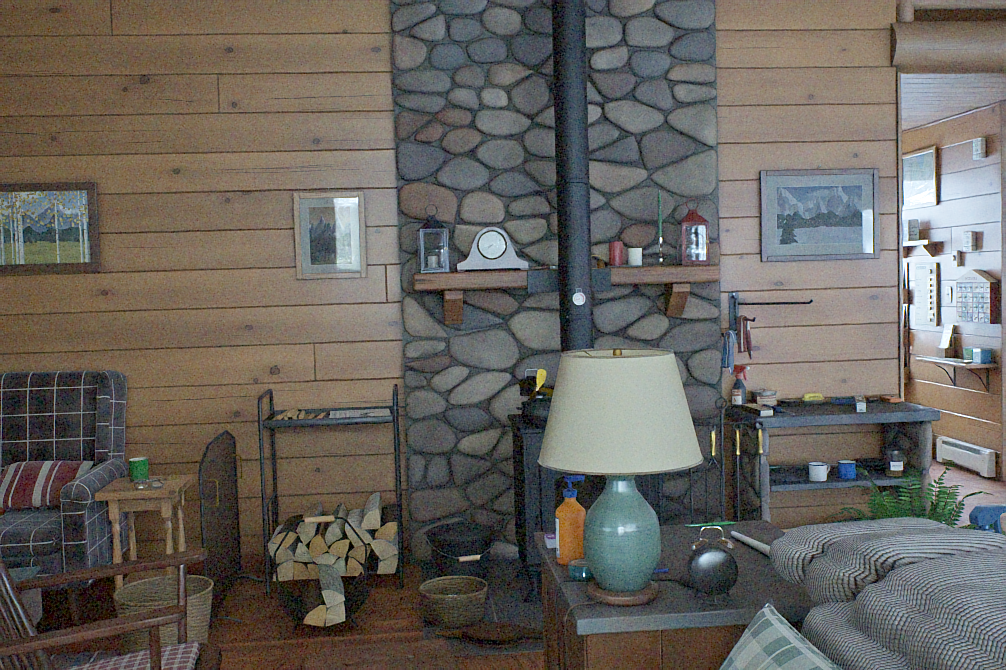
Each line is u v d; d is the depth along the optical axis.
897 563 1.525
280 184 4.835
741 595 2.086
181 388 4.842
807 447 5.148
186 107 4.775
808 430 5.143
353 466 4.938
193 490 4.872
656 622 1.982
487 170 4.875
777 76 5.034
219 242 4.823
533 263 4.915
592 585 2.106
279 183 4.834
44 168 4.730
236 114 4.798
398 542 4.544
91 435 4.652
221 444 4.485
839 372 5.143
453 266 4.873
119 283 4.790
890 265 5.138
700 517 5.057
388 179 4.881
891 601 1.424
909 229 7.457
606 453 1.935
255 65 4.795
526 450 4.240
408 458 4.930
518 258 4.756
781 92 5.040
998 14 8.023
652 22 4.900
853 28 5.056
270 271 4.852
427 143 4.859
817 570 1.650
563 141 4.480
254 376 4.870
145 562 2.672
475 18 4.849
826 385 5.140
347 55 4.833
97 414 4.508
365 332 4.909
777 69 5.032
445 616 4.007
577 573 2.231
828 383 5.141
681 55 4.935
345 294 4.891
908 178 7.524
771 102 5.038
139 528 4.857
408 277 4.856
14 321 4.754
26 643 2.133
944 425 7.160
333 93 4.836
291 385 4.889
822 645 1.514
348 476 4.938
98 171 4.753
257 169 4.821
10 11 4.679
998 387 6.479
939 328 7.183
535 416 4.312
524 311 4.934
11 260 4.719
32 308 4.759
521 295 4.940
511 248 4.750
